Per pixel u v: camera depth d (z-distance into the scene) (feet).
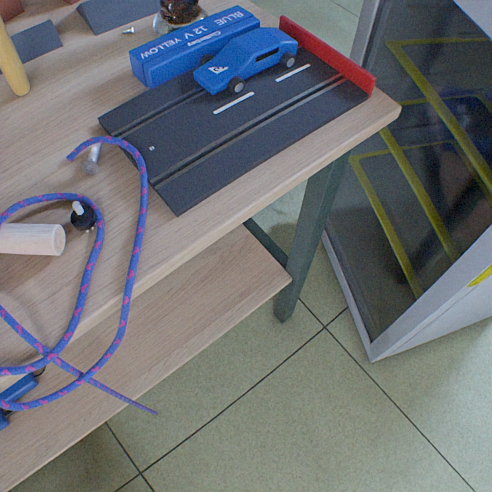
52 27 1.607
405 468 3.013
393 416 3.220
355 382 3.358
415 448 3.090
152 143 1.319
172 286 2.737
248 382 3.343
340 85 1.486
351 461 3.046
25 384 2.289
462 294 2.092
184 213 1.226
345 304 3.691
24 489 2.820
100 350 2.511
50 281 1.109
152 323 2.612
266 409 3.240
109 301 1.090
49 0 1.824
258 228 2.984
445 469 3.000
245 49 1.400
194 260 2.832
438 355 3.473
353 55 2.440
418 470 3.003
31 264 1.131
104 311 1.094
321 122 1.386
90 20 1.646
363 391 3.321
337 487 2.947
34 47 1.583
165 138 1.330
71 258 1.145
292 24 1.559
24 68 1.554
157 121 1.367
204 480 2.955
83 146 1.292
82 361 2.471
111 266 1.138
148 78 1.419
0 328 1.035
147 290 2.717
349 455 3.069
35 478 2.870
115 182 1.274
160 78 1.441
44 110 1.429
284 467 3.021
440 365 3.429
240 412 3.223
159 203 1.241
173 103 1.411
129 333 2.574
